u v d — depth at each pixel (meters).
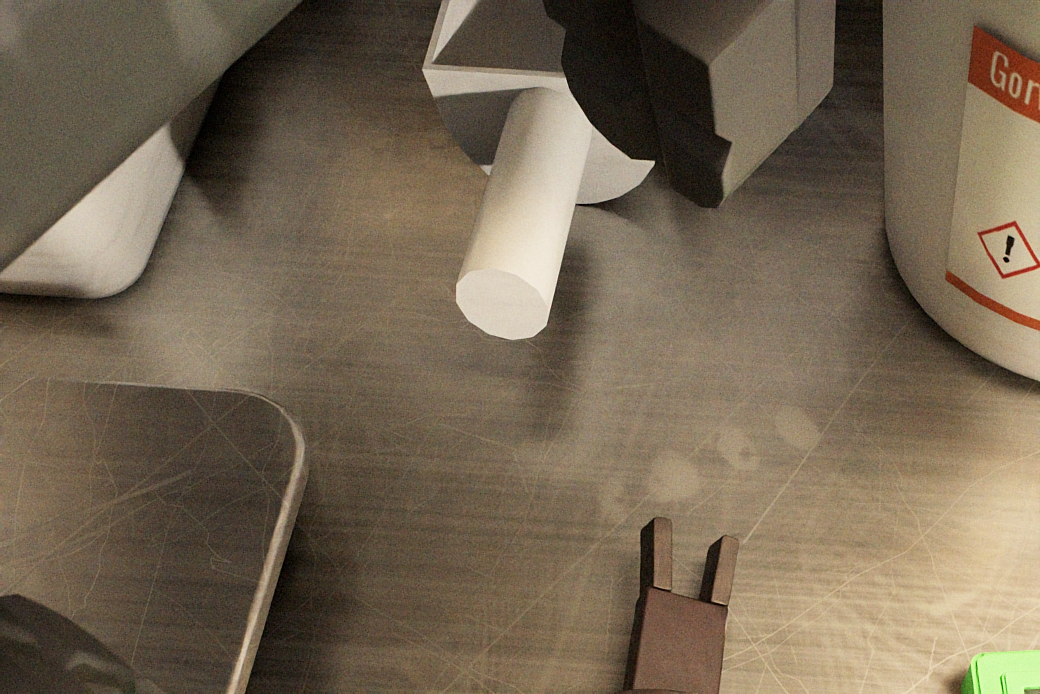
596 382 0.279
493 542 0.259
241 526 0.230
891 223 0.282
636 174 0.293
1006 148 0.213
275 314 0.286
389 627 0.250
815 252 0.298
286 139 0.312
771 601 0.254
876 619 0.253
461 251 0.296
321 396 0.276
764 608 0.254
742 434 0.273
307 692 0.243
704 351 0.284
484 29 0.300
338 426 0.272
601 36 0.079
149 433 0.239
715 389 0.279
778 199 0.306
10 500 0.232
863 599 0.255
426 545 0.259
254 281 0.291
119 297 0.287
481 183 0.307
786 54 0.080
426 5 0.336
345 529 0.260
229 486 0.234
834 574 0.258
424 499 0.264
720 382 0.280
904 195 0.261
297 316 0.286
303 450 0.240
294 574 0.255
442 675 0.245
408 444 0.270
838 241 0.300
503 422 0.274
